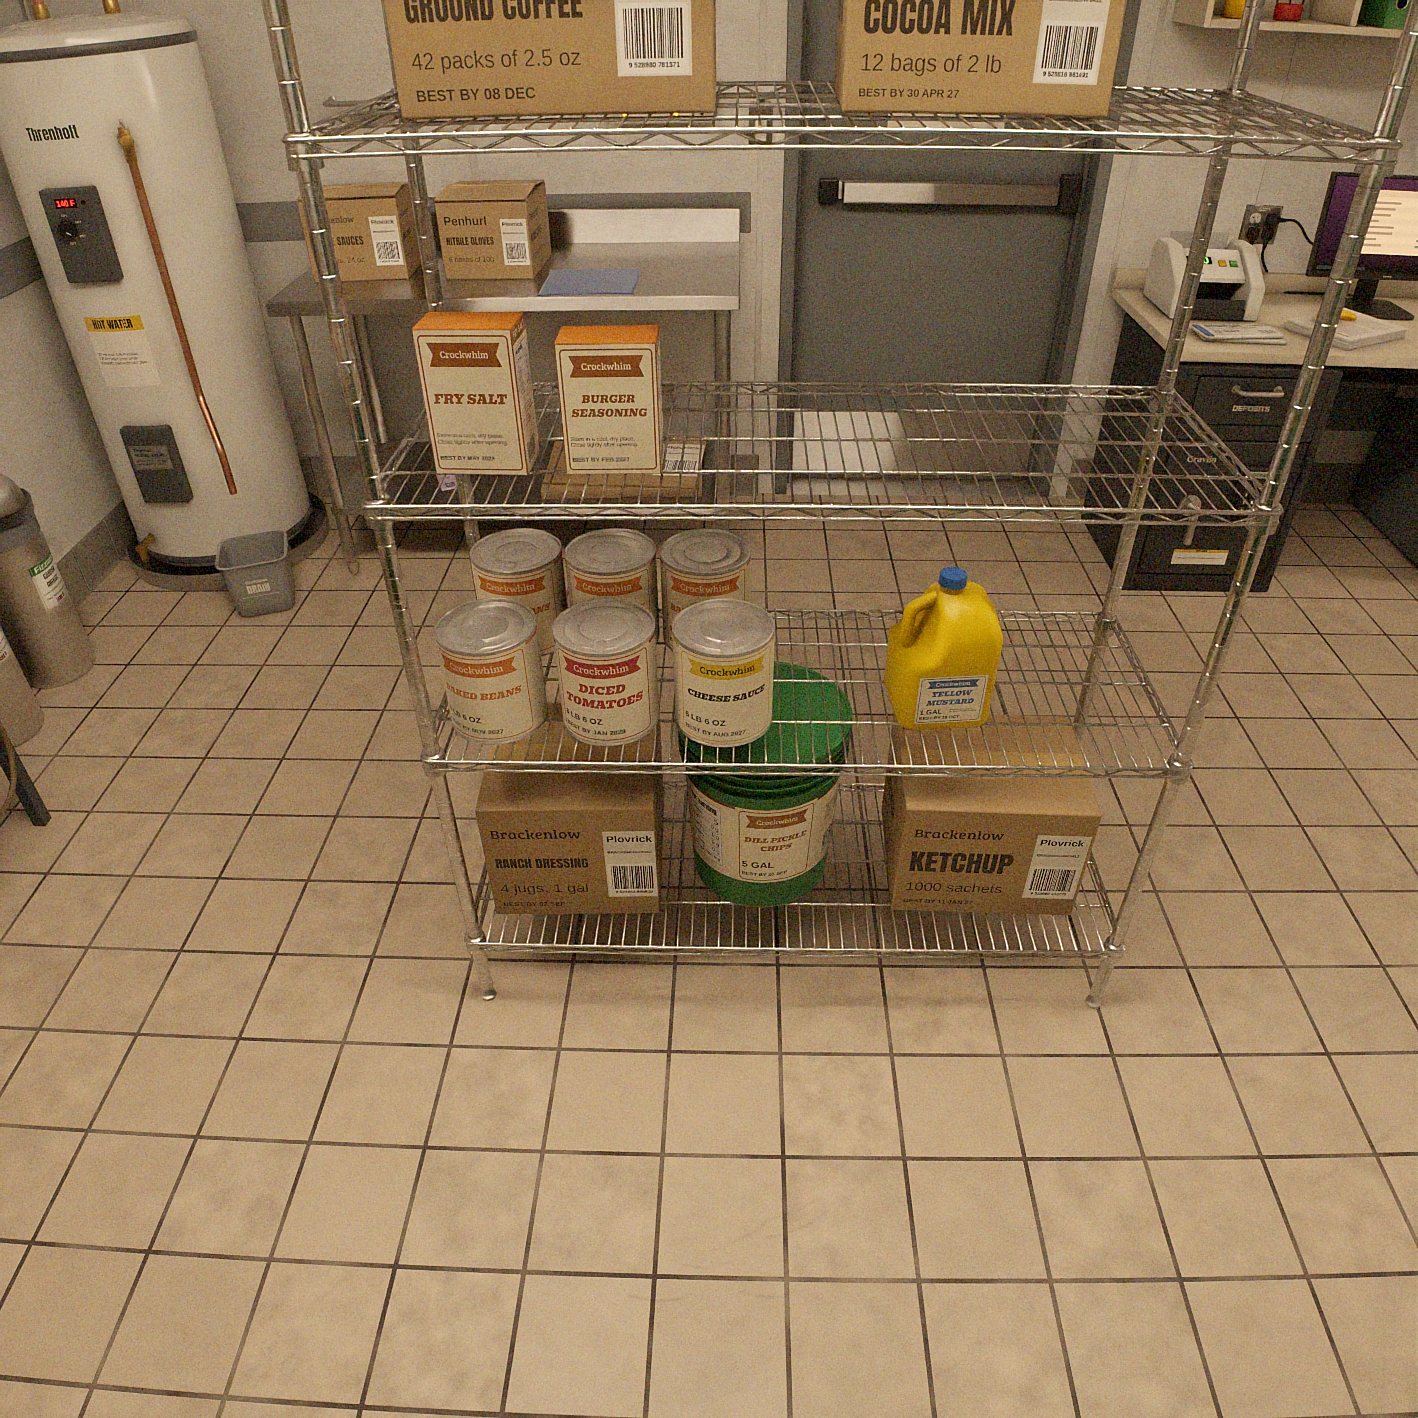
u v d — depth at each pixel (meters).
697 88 1.124
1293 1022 1.928
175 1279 1.568
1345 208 2.886
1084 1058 1.878
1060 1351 1.479
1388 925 2.111
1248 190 3.065
